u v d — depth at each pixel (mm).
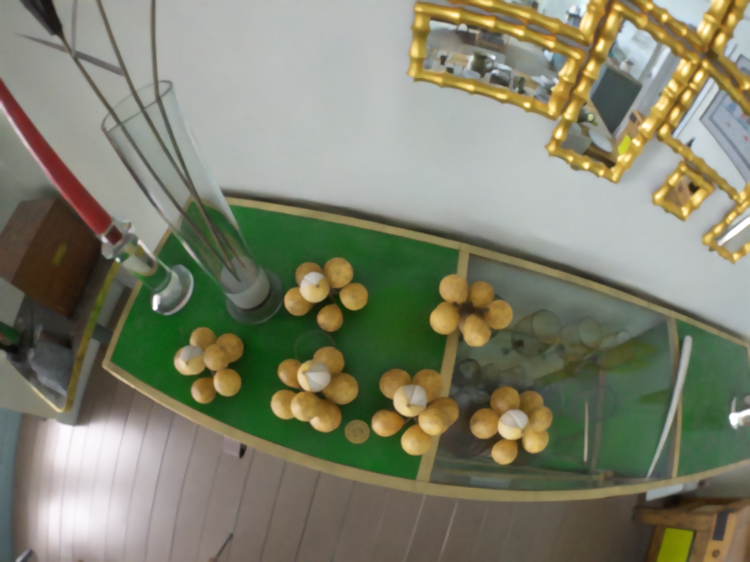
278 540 1042
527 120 263
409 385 307
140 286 398
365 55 244
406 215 467
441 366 369
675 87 132
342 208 488
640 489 272
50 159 138
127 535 888
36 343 632
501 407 313
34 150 118
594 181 296
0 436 759
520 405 322
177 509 1041
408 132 326
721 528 358
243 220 458
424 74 235
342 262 359
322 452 317
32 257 512
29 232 509
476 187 376
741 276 271
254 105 324
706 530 439
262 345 371
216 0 182
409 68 234
